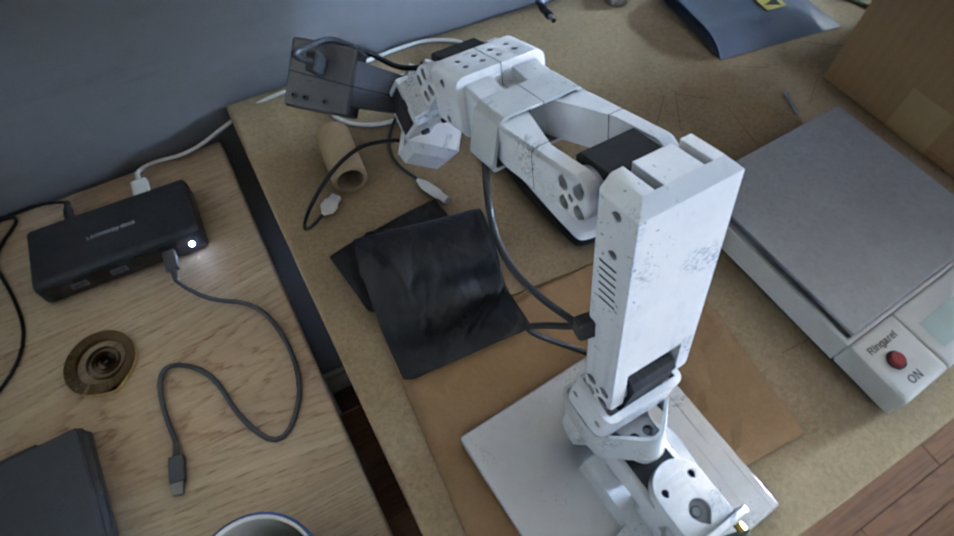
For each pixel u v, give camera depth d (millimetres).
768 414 436
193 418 468
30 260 511
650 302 244
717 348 464
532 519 385
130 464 448
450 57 306
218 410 472
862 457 421
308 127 587
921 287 464
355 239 482
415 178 543
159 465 448
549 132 292
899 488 1178
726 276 502
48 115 520
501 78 298
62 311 517
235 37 554
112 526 416
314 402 477
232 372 490
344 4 585
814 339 463
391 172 557
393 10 619
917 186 508
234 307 522
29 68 482
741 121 603
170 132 598
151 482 441
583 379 323
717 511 320
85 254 514
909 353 433
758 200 496
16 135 519
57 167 563
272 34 571
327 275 495
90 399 475
